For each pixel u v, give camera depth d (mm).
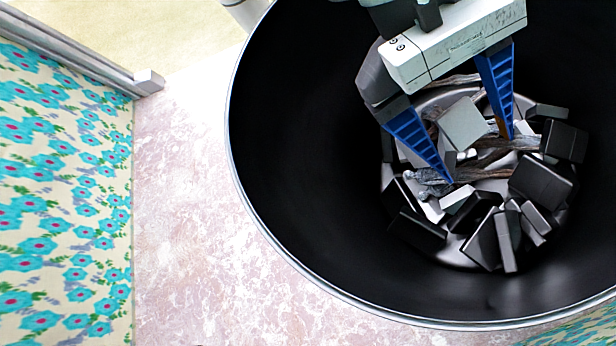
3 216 307
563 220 379
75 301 326
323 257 185
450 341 354
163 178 432
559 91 382
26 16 370
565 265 250
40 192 334
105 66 424
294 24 240
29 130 347
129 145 445
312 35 260
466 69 412
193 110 464
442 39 169
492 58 278
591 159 366
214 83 477
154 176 434
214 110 460
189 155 440
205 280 384
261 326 365
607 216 278
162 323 369
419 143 293
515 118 401
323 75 288
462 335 355
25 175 330
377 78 220
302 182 242
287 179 223
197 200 417
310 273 153
